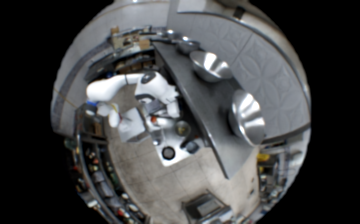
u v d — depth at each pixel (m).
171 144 0.763
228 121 0.228
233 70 0.278
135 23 0.783
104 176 0.570
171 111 0.402
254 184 1.189
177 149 0.752
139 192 0.918
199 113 0.218
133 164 1.191
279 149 0.895
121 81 0.289
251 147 0.205
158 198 0.945
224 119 0.228
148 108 0.799
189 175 1.314
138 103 1.756
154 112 0.867
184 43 0.286
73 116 0.459
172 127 0.838
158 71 0.927
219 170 1.432
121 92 1.780
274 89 0.127
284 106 0.097
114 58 1.159
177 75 0.267
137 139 1.313
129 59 1.674
